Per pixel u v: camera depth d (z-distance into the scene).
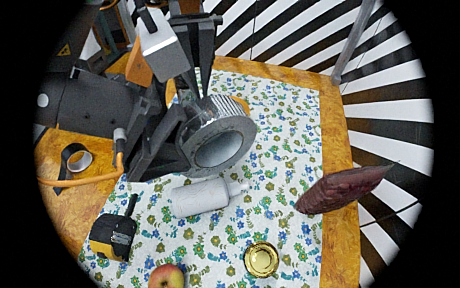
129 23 0.680
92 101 0.130
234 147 0.296
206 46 0.234
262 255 0.263
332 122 0.524
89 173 0.400
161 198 0.369
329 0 0.479
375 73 0.405
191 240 0.324
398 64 0.315
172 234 0.329
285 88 0.608
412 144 0.253
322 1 0.488
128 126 0.153
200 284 0.280
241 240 0.328
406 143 0.269
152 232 0.330
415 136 0.249
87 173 0.400
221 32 0.655
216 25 0.232
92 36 0.404
